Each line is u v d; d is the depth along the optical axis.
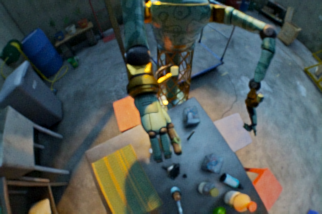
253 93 0.392
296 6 1.900
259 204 0.381
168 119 0.214
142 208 0.435
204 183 0.432
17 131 0.641
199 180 0.484
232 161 0.508
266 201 0.561
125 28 0.219
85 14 2.010
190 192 0.461
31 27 1.457
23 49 1.237
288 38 2.052
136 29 0.215
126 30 0.219
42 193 0.736
